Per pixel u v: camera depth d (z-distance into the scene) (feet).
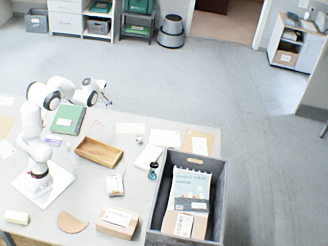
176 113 12.948
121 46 15.999
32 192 6.540
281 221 9.896
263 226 9.714
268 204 10.331
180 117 12.810
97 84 6.921
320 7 15.147
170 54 15.968
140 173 7.464
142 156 7.704
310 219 10.025
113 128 8.367
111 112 8.777
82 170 7.318
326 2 14.886
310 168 11.667
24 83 13.209
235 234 9.434
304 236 9.540
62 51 15.176
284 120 13.463
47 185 6.709
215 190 7.323
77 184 7.033
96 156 7.610
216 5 19.785
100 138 8.072
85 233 6.230
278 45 16.823
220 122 12.880
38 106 5.623
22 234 5.984
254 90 14.703
